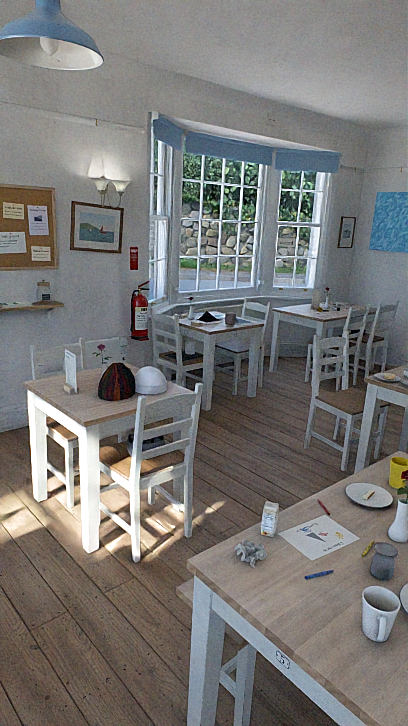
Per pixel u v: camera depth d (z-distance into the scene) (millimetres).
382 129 5857
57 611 2168
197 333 4412
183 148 4793
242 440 3934
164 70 3929
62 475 2970
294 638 1159
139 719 1722
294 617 1221
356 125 5715
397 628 1203
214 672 1491
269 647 1224
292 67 3709
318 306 5615
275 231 5994
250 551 1429
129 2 2712
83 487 2452
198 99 4329
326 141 5588
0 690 1802
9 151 3425
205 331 4288
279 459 3650
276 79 4042
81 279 4021
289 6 2664
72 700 1779
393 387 3035
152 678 1876
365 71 3721
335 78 3936
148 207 4285
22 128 3444
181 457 2633
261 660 1976
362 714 998
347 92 4334
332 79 3967
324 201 6007
